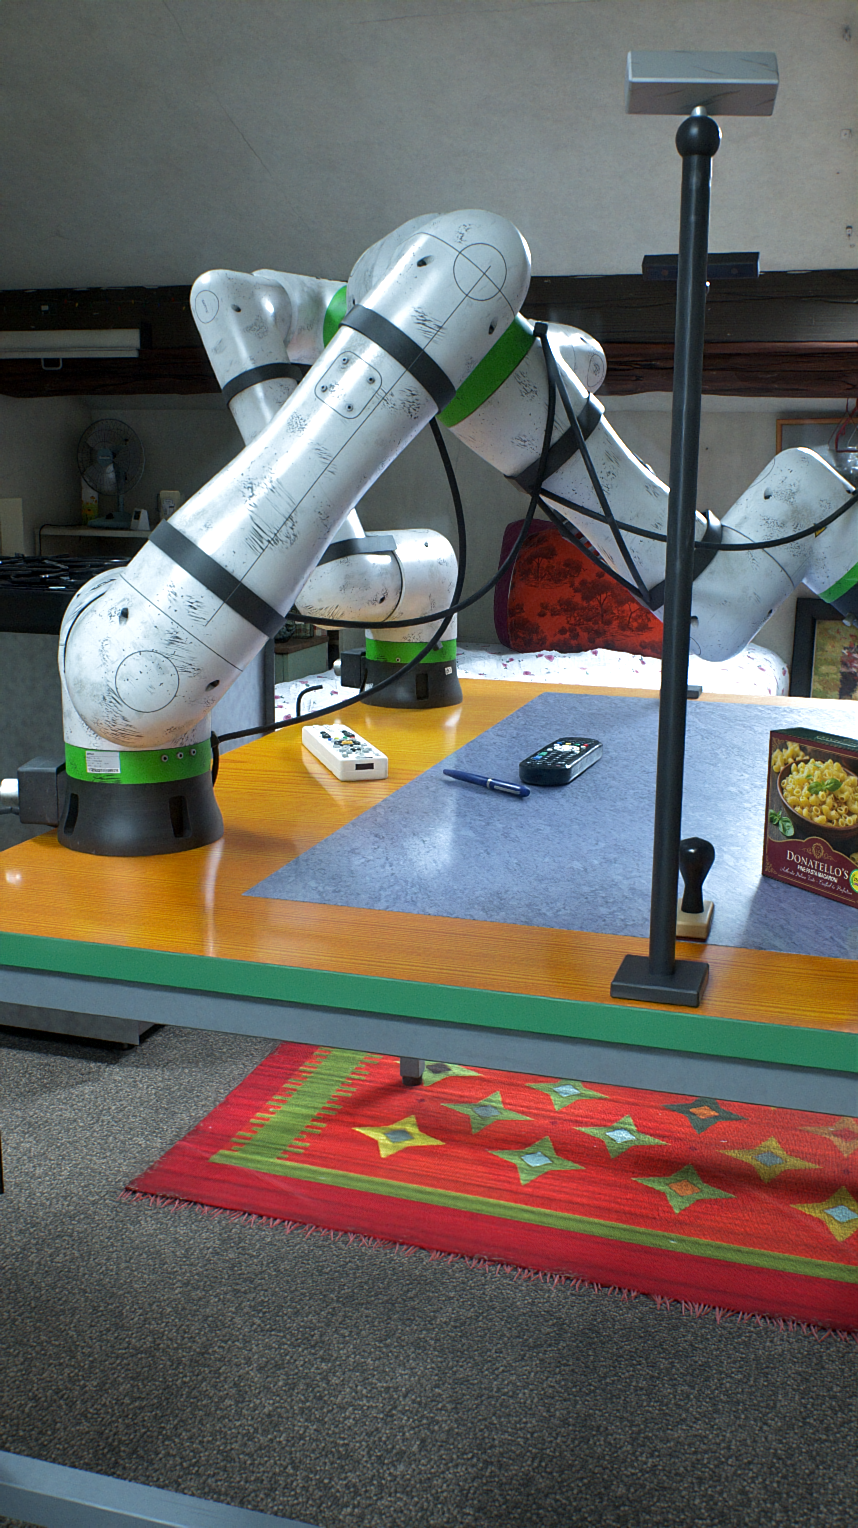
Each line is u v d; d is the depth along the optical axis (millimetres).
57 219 4315
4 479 5152
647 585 1415
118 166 4000
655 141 3576
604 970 1021
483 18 3233
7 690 2472
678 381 898
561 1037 984
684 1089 966
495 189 3867
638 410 5030
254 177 3964
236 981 1037
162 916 1127
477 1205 2096
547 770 1578
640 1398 1672
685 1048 949
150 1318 1815
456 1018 993
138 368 4868
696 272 881
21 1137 2291
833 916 1146
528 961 1037
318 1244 1992
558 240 4065
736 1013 944
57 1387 1676
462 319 1113
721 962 1040
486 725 1948
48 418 5387
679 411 900
